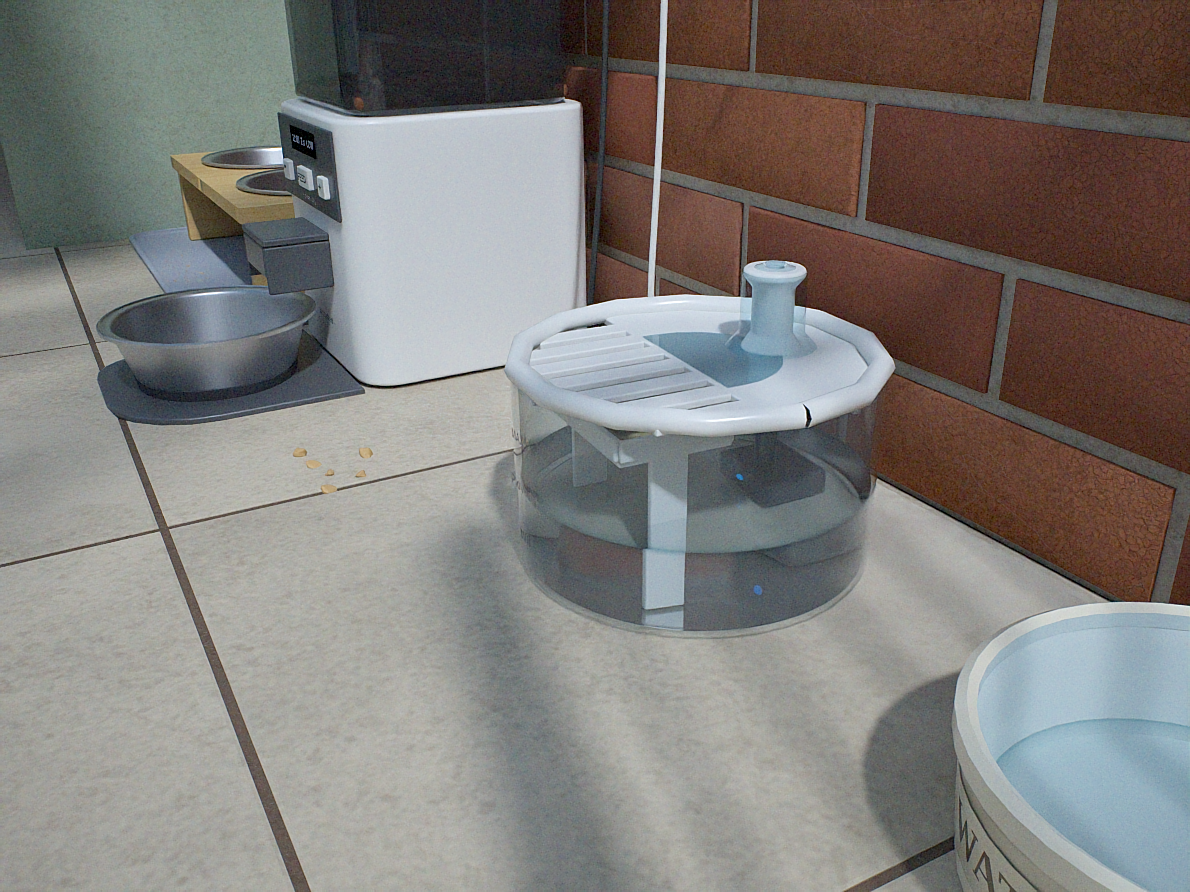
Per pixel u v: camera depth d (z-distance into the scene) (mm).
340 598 539
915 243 595
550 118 795
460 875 371
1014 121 518
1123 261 480
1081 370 511
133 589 550
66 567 572
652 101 793
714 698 460
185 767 424
